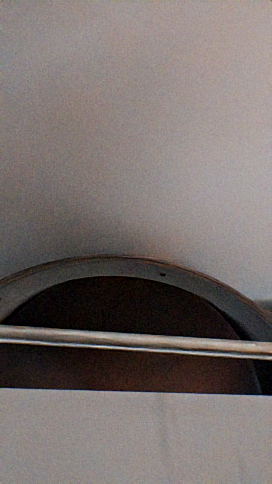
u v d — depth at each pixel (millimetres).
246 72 148
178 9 149
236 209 148
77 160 148
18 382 144
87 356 144
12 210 148
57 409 53
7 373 144
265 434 51
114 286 145
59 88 148
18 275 95
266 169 148
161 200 148
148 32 149
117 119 148
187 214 148
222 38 149
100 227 148
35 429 50
